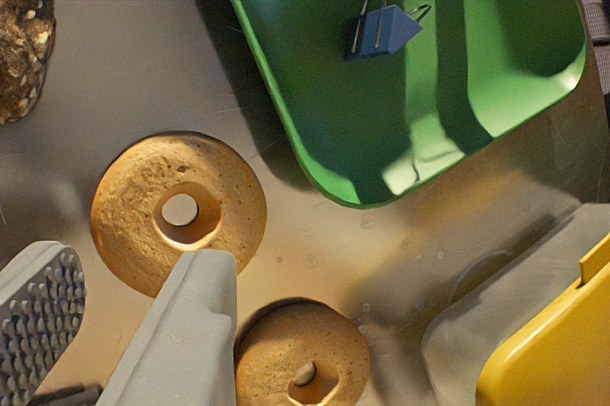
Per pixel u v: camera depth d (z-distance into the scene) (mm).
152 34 169
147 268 168
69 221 167
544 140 251
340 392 206
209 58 179
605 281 193
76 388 175
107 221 161
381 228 217
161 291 97
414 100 211
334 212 207
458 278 239
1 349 84
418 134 211
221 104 183
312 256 206
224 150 175
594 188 275
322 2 189
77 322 121
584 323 190
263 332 193
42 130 159
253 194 180
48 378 170
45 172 162
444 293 237
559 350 186
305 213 202
